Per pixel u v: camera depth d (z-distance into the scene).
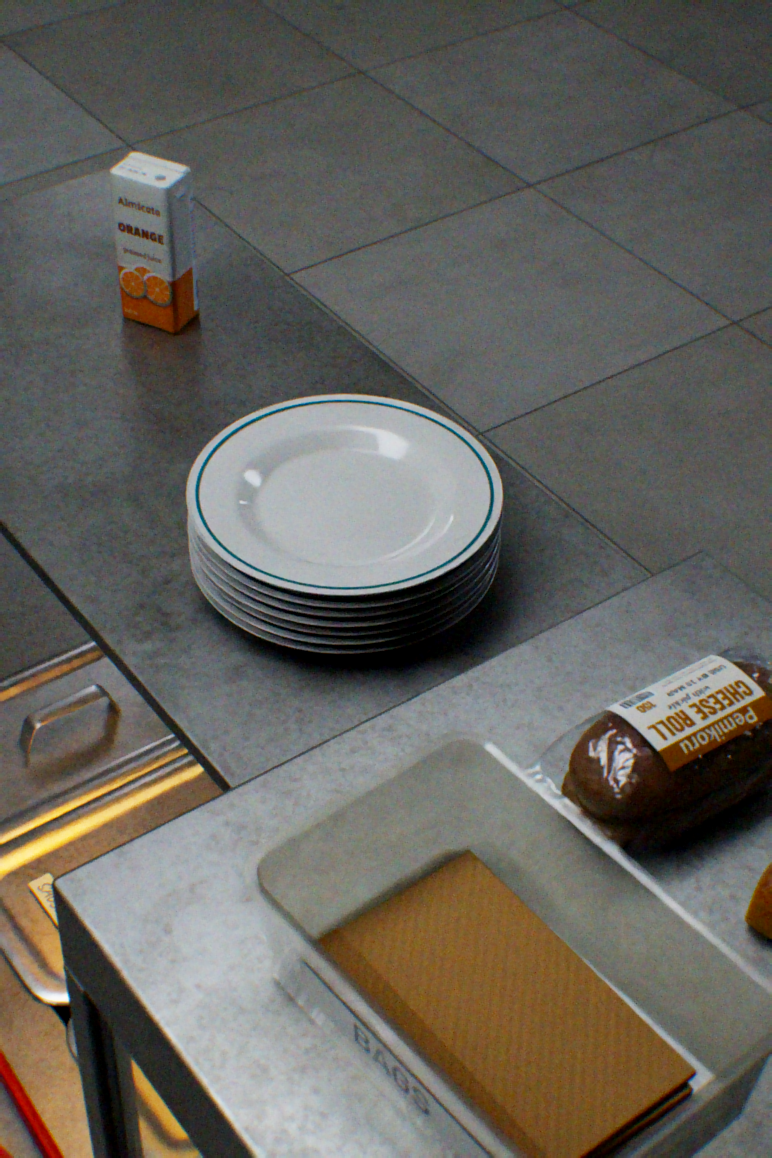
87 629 1.108
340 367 1.300
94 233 1.426
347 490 1.118
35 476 1.203
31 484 1.197
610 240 3.977
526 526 1.175
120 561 1.142
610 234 3.996
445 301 3.788
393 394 1.278
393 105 4.411
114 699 1.669
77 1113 1.356
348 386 1.284
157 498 1.189
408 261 3.898
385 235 3.974
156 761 1.610
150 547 1.153
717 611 1.006
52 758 1.614
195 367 1.297
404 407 1.160
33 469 1.208
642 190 4.138
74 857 1.532
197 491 1.094
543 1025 0.787
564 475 3.370
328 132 4.306
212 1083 0.781
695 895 0.861
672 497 3.329
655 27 4.753
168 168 1.263
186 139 4.268
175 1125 1.348
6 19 4.712
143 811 1.571
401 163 4.205
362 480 1.125
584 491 3.337
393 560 1.057
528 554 1.155
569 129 4.340
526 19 4.773
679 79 4.540
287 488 1.118
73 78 4.481
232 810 0.894
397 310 3.760
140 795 1.581
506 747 0.928
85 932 0.842
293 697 1.058
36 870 1.521
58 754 1.618
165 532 1.164
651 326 3.735
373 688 1.065
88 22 4.709
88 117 4.337
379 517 1.099
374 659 1.082
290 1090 0.779
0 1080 1.376
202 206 4.048
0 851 1.532
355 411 1.158
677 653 0.981
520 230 4.000
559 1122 0.752
